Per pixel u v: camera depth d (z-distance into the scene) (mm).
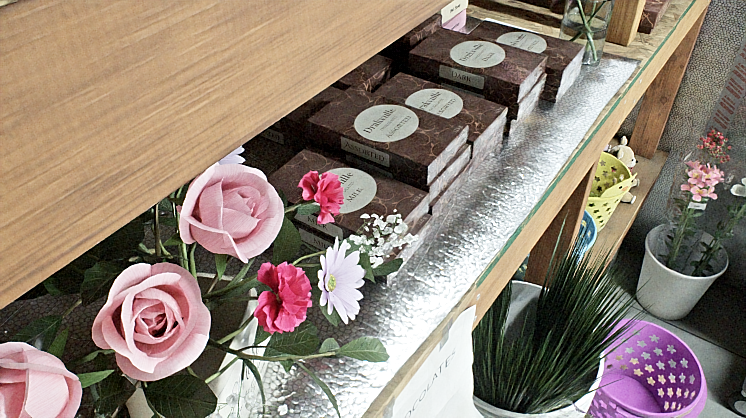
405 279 646
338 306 439
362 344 448
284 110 272
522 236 753
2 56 163
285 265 403
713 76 1902
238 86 242
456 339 671
